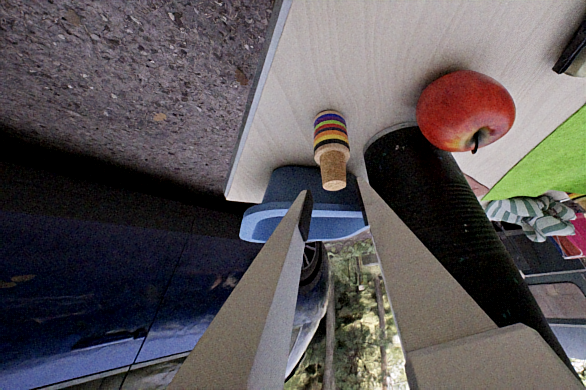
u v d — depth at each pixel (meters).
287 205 0.180
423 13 0.119
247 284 0.058
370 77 0.152
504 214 0.514
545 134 0.257
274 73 0.140
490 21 0.128
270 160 0.228
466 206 0.145
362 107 0.177
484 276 0.116
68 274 0.824
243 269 1.483
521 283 0.121
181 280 1.142
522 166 0.329
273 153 0.217
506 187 0.409
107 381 0.854
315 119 0.175
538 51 0.152
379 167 0.190
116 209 1.026
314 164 0.247
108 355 0.855
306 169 0.238
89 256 0.888
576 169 0.330
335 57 0.135
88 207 0.946
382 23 0.121
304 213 0.092
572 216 0.473
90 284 0.863
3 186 0.781
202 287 1.218
